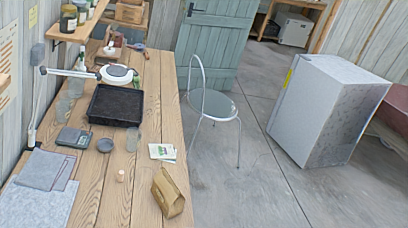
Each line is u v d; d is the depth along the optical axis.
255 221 1.964
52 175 1.094
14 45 0.951
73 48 1.853
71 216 0.982
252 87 3.609
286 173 2.399
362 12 3.058
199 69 3.149
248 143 2.641
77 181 1.095
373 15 3.069
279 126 2.681
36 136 1.264
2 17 0.841
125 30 2.320
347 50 3.220
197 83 3.244
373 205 2.352
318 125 2.324
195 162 2.318
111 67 1.279
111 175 1.149
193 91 2.430
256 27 5.343
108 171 1.163
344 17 3.079
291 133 2.557
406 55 3.232
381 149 2.984
